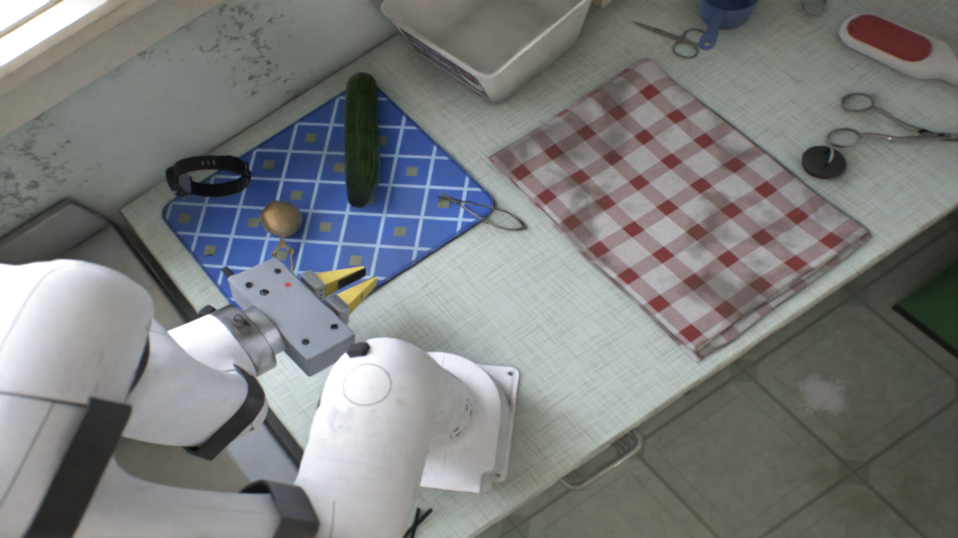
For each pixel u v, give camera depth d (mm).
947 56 788
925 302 1587
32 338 379
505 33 899
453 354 704
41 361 378
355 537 463
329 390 505
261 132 906
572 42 866
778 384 1580
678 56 856
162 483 1062
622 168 816
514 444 742
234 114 883
